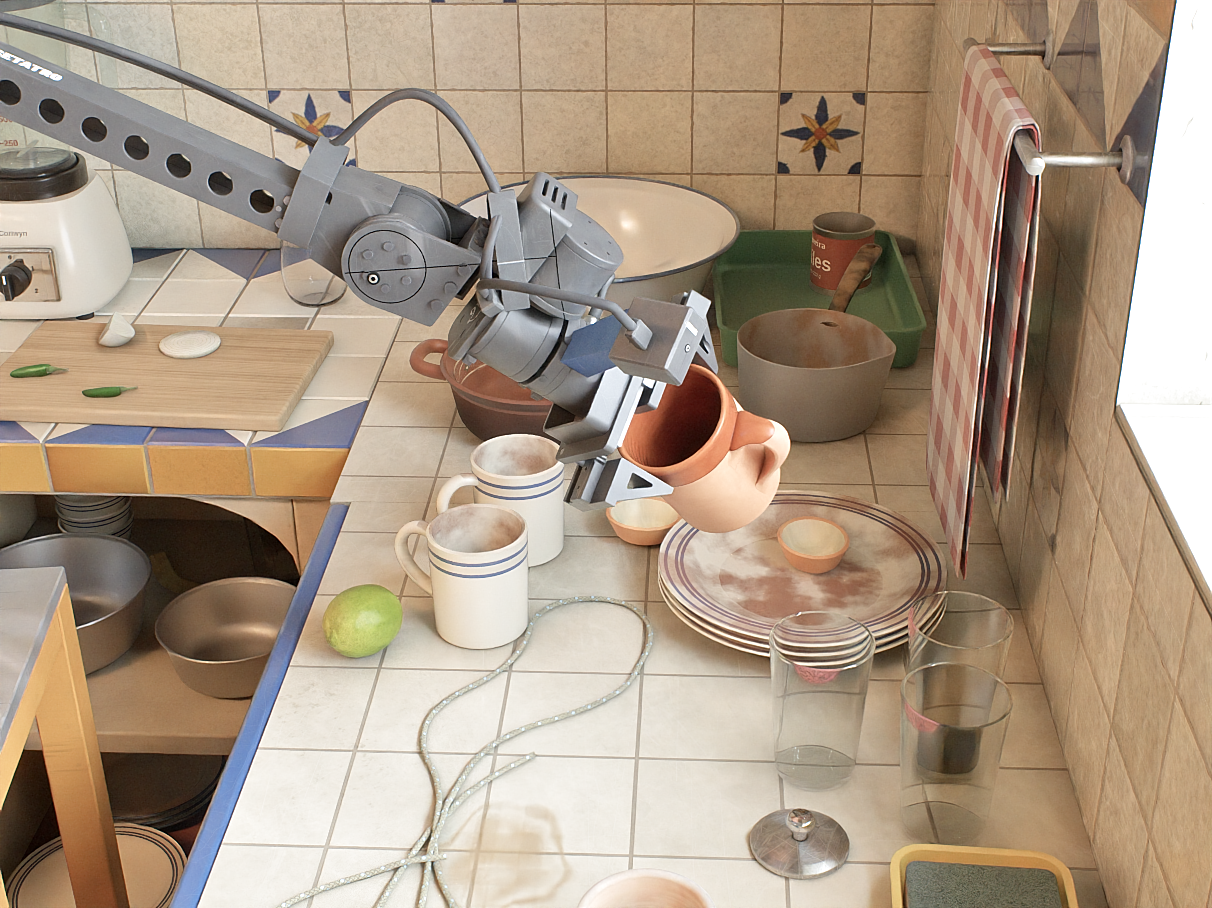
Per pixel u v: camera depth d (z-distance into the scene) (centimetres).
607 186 204.1
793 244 205.1
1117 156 106.5
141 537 229.2
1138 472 102.8
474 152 99.7
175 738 190.6
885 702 128.2
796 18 197.4
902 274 192.5
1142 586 101.5
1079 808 116.9
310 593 142.8
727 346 180.3
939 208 189.2
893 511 145.8
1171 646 95.2
